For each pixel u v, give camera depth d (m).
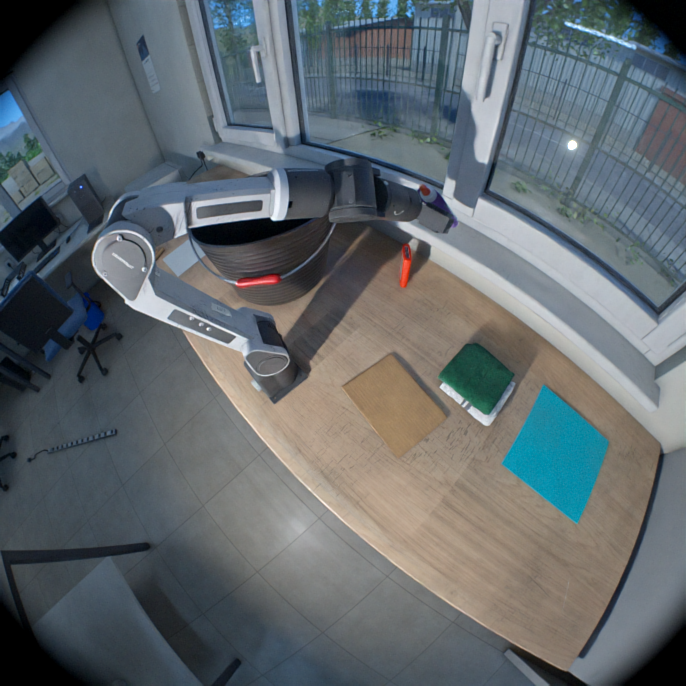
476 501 0.412
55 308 1.016
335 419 0.507
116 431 1.311
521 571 0.326
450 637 0.755
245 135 0.924
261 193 0.228
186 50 0.643
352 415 0.511
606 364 0.412
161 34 0.620
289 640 0.772
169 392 1.477
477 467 0.446
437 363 0.563
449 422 0.496
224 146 1.061
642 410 0.424
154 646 0.501
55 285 1.613
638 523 0.316
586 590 0.271
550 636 0.235
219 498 1.165
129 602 0.596
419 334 0.601
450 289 0.669
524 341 0.584
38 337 0.966
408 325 0.614
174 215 0.194
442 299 0.652
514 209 0.497
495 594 0.309
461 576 0.338
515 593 0.303
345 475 0.452
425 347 0.583
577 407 0.487
